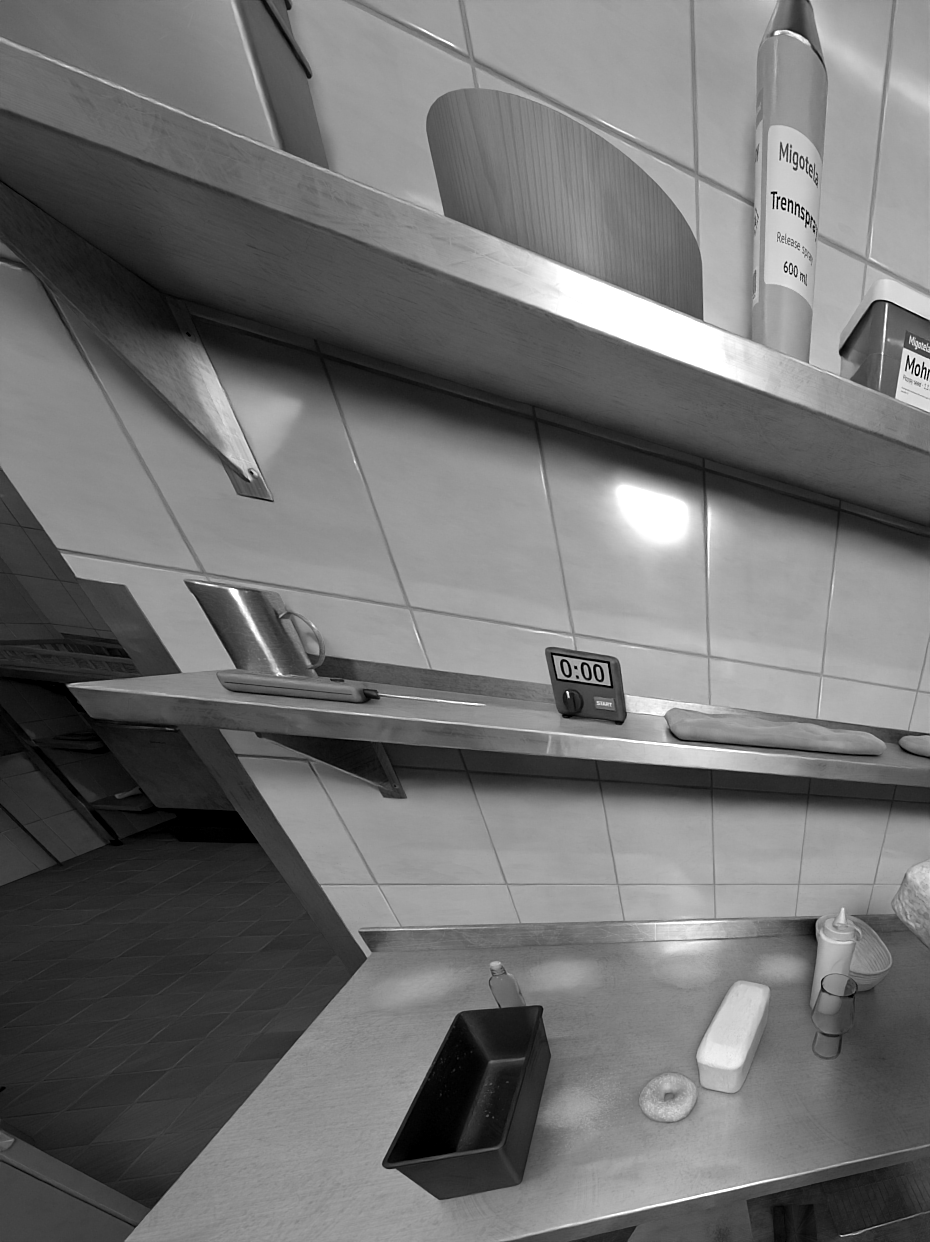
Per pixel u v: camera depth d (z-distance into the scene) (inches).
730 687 29.17
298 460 19.25
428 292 13.64
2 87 10.00
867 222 19.67
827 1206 46.99
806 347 18.51
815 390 16.26
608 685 22.80
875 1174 50.75
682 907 38.26
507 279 13.18
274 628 19.85
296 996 72.60
